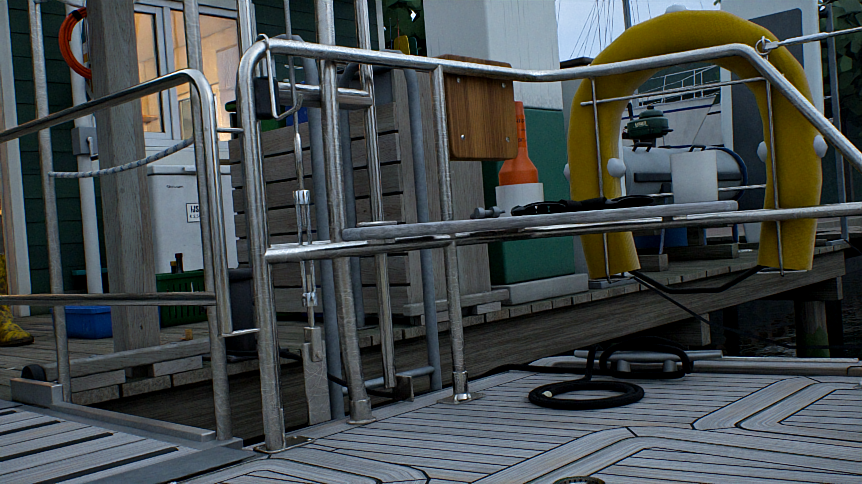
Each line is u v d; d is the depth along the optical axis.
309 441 1.308
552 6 3.677
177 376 2.180
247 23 1.358
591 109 1.786
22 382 1.891
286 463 1.202
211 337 1.385
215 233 1.215
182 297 1.281
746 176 5.369
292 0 6.556
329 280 2.355
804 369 1.537
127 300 1.394
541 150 3.565
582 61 3.783
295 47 1.321
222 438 1.385
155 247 5.124
